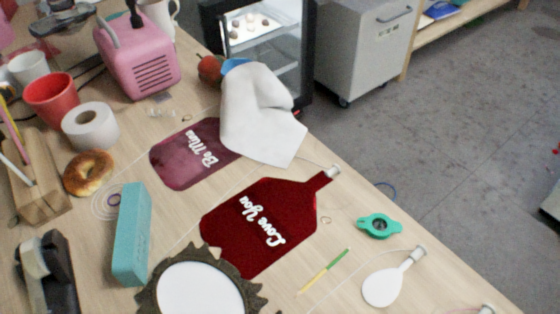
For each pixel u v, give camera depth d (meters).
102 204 0.599
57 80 0.729
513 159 1.821
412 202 1.657
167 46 0.742
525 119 2.033
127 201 0.527
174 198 0.607
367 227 0.544
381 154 1.869
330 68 1.942
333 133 1.985
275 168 0.647
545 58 2.490
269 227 0.555
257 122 0.715
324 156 0.664
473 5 2.560
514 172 1.761
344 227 0.560
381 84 2.226
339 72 1.896
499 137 1.935
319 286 0.496
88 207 0.597
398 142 1.926
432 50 2.561
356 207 0.585
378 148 1.899
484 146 1.890
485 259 1.447
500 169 1.777
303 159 0.660
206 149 0.675
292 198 0.591
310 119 2.069
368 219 0.554
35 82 0.705
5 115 0.521
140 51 0.713
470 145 1.898
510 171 1.766
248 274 0.508
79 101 0.735
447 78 2.320
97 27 0.781
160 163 0.658
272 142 0.689
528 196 1.656
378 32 1.729
